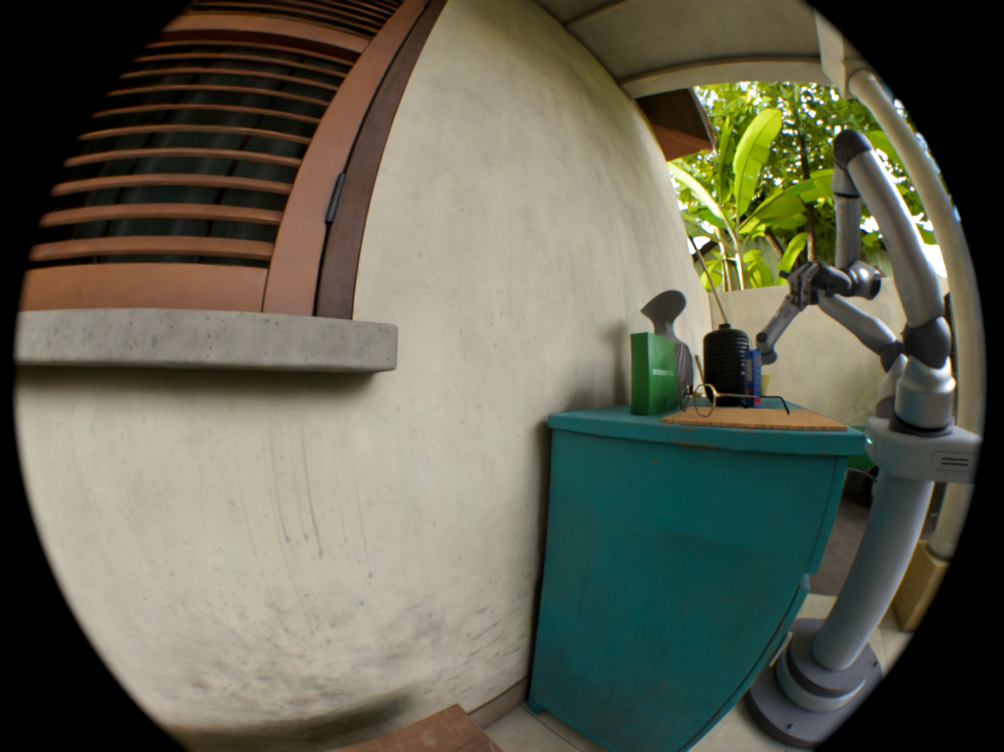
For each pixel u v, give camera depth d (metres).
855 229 0.199
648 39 0.660
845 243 0.235
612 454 0.337
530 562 0.429
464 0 0.309
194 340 0.112
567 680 0.335
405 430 0.295
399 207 0.284
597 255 0.586
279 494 0.201
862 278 0.212
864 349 0.922
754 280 2.317
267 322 0.149
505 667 0.389
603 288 0.594
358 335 0.195
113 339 0.063
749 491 0.198
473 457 0.355
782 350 1.563
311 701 0.153
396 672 0.247
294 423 0.218
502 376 0.389
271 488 0.196
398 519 0.283
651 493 0.289
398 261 0.288
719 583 0.200
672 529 0.261
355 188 0.247
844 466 0.120
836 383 1.153
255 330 0.143
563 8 0.607
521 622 0.417
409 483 0.295
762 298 1.680
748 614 0.159
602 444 0.350
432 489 0.314
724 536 0.210
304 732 0.118
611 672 0.274
